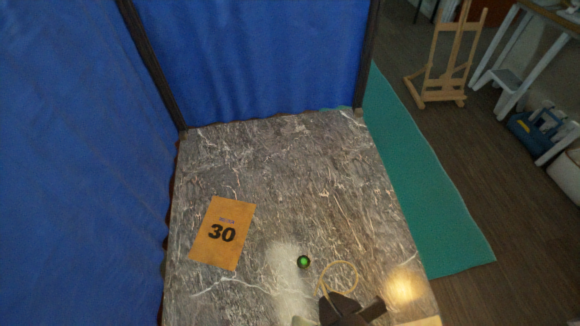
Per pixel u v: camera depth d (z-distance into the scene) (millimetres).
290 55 849
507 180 1643
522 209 1510
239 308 652
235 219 804
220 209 826
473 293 1252
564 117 1630
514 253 1355
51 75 405
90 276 430
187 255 741
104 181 521
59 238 371
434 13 2887
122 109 636
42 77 387
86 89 489
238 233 776
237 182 885
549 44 1756
